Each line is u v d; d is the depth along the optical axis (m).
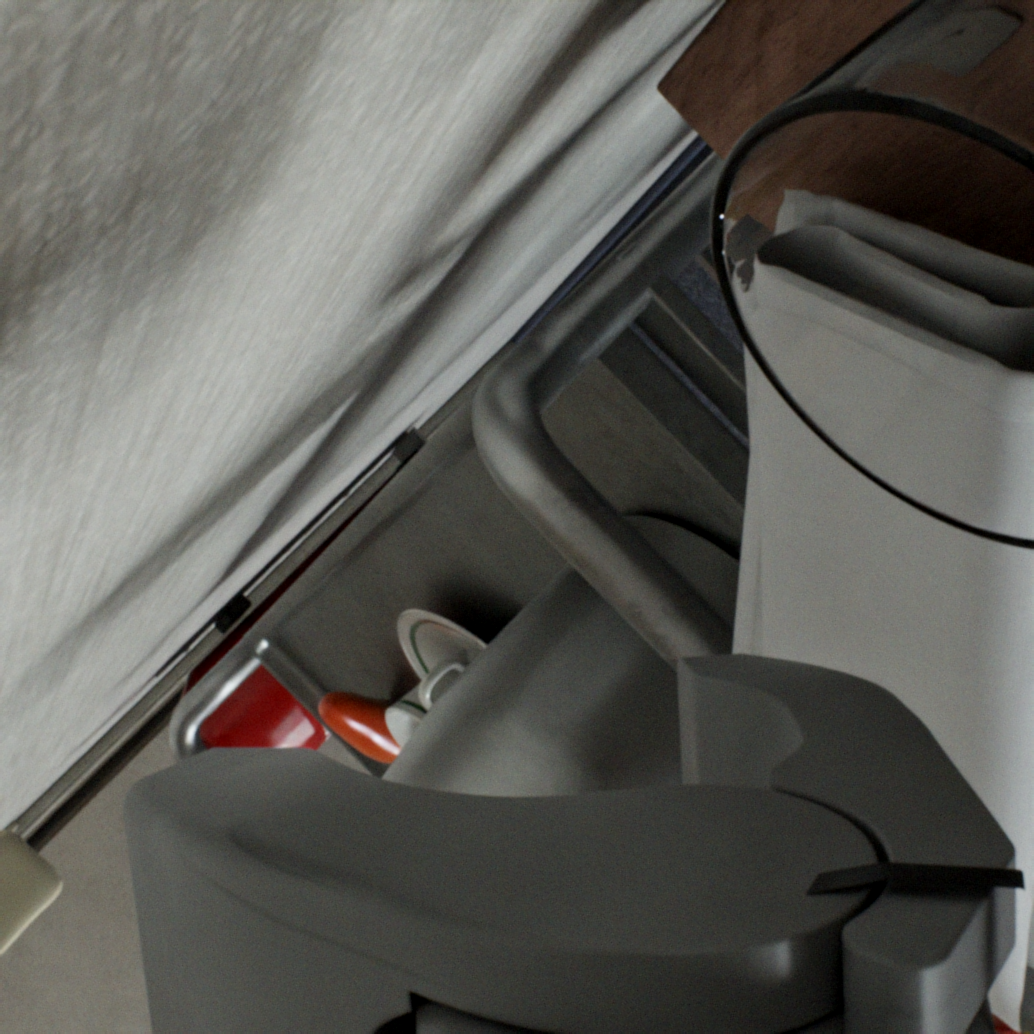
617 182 1.292
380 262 0.515
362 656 1.227
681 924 0.181
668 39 0.684
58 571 0.496
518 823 0.208
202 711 1.365
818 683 0.252
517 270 1.162
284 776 0.236
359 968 0.198
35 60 0.167
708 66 0.497
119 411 0.362
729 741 0.262
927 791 0.209
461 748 0.713
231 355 0.425
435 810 0.214
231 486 0.729
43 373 0.277
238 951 0.215
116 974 2.959
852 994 0.176
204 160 0.249
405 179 0.421
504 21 0.355
